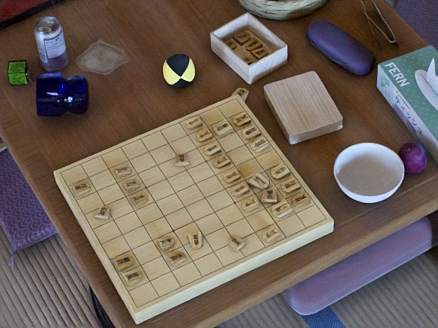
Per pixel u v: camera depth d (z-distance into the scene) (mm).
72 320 2499
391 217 2097
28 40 2438
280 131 2244
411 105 2195
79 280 2569
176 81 2300
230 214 2071
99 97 2320
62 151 2227
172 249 2023
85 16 2483
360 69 2311
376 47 2392
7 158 2723
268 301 2517
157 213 2078
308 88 2285
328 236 2073
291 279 2021
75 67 2380
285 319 2485
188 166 2149
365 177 2148
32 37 2444
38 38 2298
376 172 2147
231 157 2161
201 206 2085
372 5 2456
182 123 2222
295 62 2369
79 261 2056
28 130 2267
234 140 2189
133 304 1949
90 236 2048
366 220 2094
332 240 2067
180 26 2452
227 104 2251
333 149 2209
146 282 1978
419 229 2509
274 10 2435
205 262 2003
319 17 2458
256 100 2301
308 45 2402
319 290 2420
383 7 2473
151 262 2006
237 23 2397
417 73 2251
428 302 2502
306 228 2045
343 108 2280
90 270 2039
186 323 1960
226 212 2074
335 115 2234
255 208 2077
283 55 2344
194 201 2093
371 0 2428
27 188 2659
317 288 2419
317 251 2052
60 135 2255
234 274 2009
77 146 2235
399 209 2109
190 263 2002
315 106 2252
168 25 2455
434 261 2574
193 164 2152
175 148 2180
